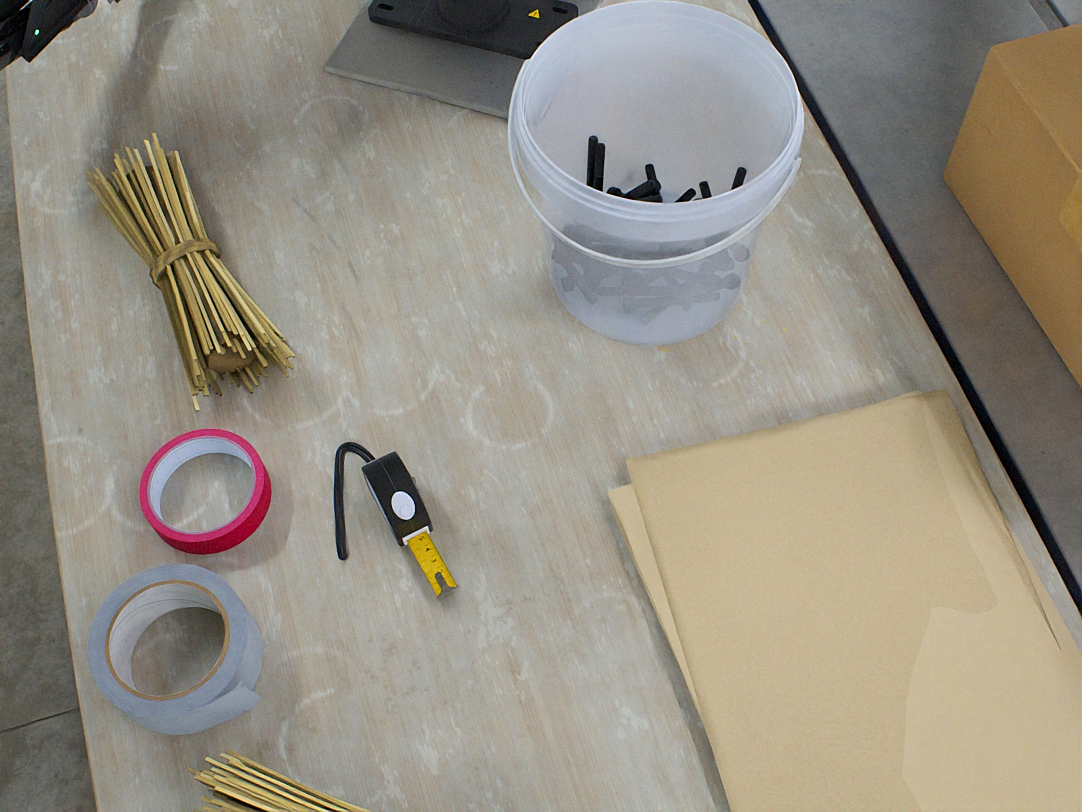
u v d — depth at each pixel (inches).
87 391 37.36
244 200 41.01
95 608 34.06
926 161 43.75
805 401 37.98
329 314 38.94
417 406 37.47
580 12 45.15
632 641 34.19
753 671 33.38
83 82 43.44
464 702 33.21
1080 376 39.13
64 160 41.68
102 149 41.95
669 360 38.52
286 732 32.64
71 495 35.68
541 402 37.67
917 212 42.63
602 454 36.90
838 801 31.80
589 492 36.29
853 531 35.45
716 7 46.00
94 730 32.43
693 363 38.49
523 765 32.46
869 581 34.74
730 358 38.62
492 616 34.40
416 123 42.81
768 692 33.12
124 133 42.31
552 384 37.98
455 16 43.49
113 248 39.94
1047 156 36.81
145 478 34.96
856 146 43.96
